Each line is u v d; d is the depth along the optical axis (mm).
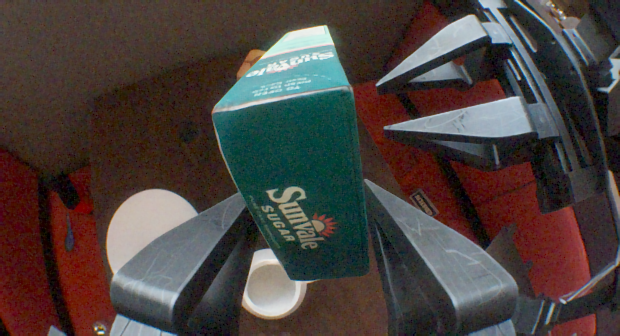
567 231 457
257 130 60
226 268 79
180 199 413
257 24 590
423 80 139
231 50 629
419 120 116
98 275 512
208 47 579
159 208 410
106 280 510
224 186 476
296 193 71
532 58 109
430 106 885
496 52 115
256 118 58
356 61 956
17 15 164
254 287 399
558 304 265
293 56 94
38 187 488
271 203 74
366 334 400
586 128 72
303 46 111
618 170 105
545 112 86
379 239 89
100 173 415
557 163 82
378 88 142
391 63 1007
